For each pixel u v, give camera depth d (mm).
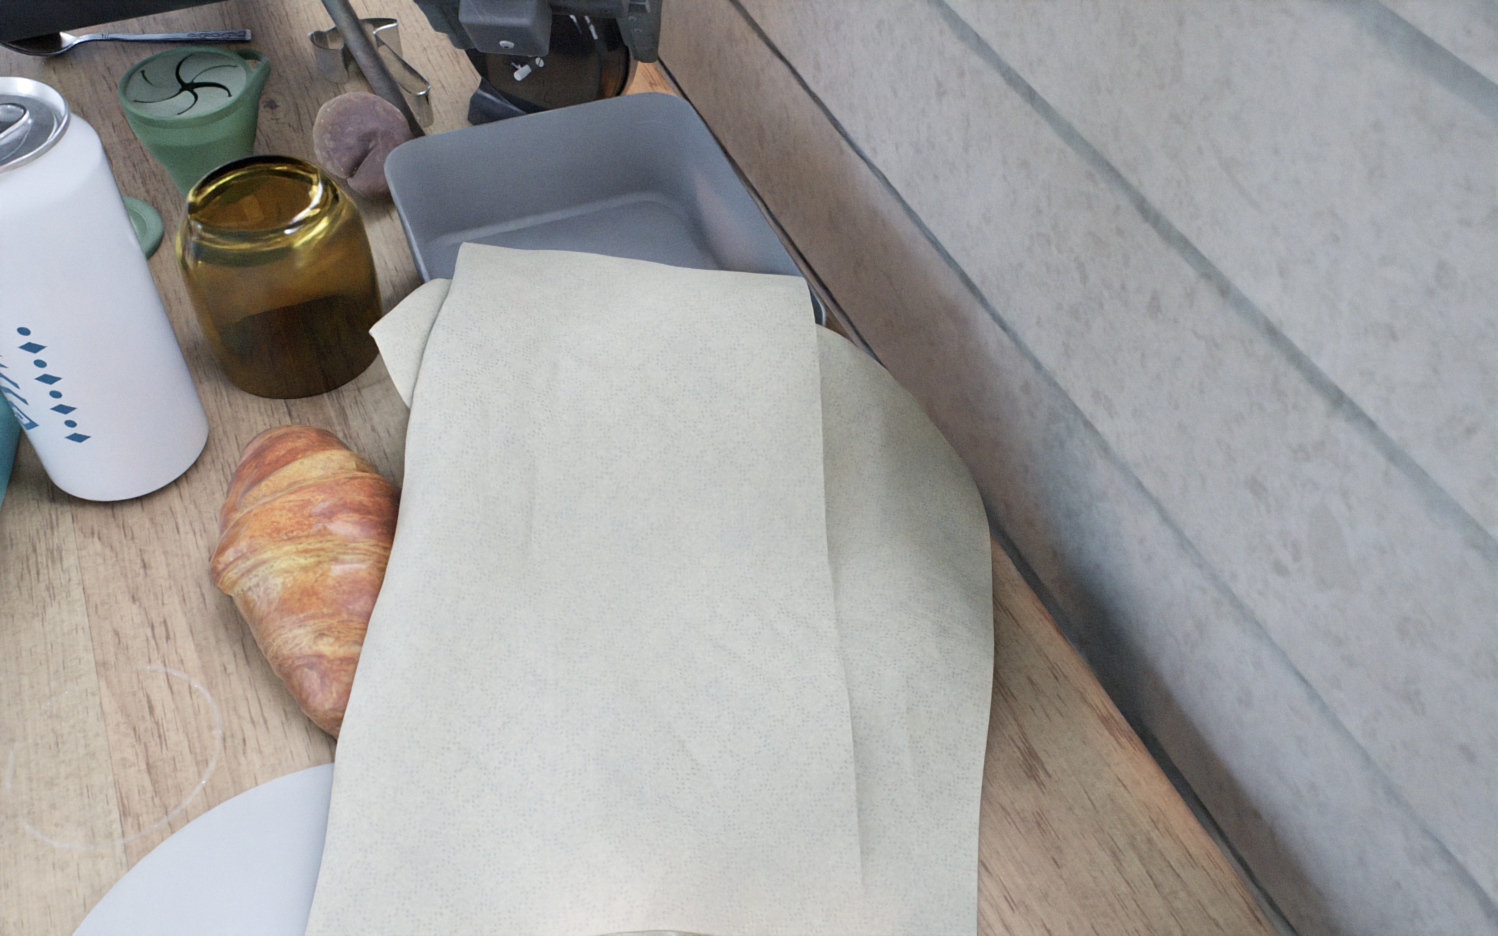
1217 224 421
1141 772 481
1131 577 534
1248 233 410
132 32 780
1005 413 590
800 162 715
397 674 448
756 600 501
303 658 472
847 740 465
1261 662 477
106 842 452
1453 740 395
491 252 560
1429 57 342
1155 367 478
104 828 456
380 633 456
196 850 433
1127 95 445
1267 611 453
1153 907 448
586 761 451
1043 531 583
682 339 525
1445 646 390
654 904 420
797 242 739
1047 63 479
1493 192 334
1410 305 363
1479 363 348
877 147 619
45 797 463
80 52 764
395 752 437
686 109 646
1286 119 387
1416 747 408
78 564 528
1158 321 471
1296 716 467
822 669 480
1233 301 437
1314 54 374
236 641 507
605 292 552
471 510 482
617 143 663
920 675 482
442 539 473
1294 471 428
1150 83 434
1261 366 432
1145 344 480
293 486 500
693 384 518
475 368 500
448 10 620
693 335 527
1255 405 438
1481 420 351
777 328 526
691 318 531
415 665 451
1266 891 518
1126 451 503
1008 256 544
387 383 598
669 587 501
